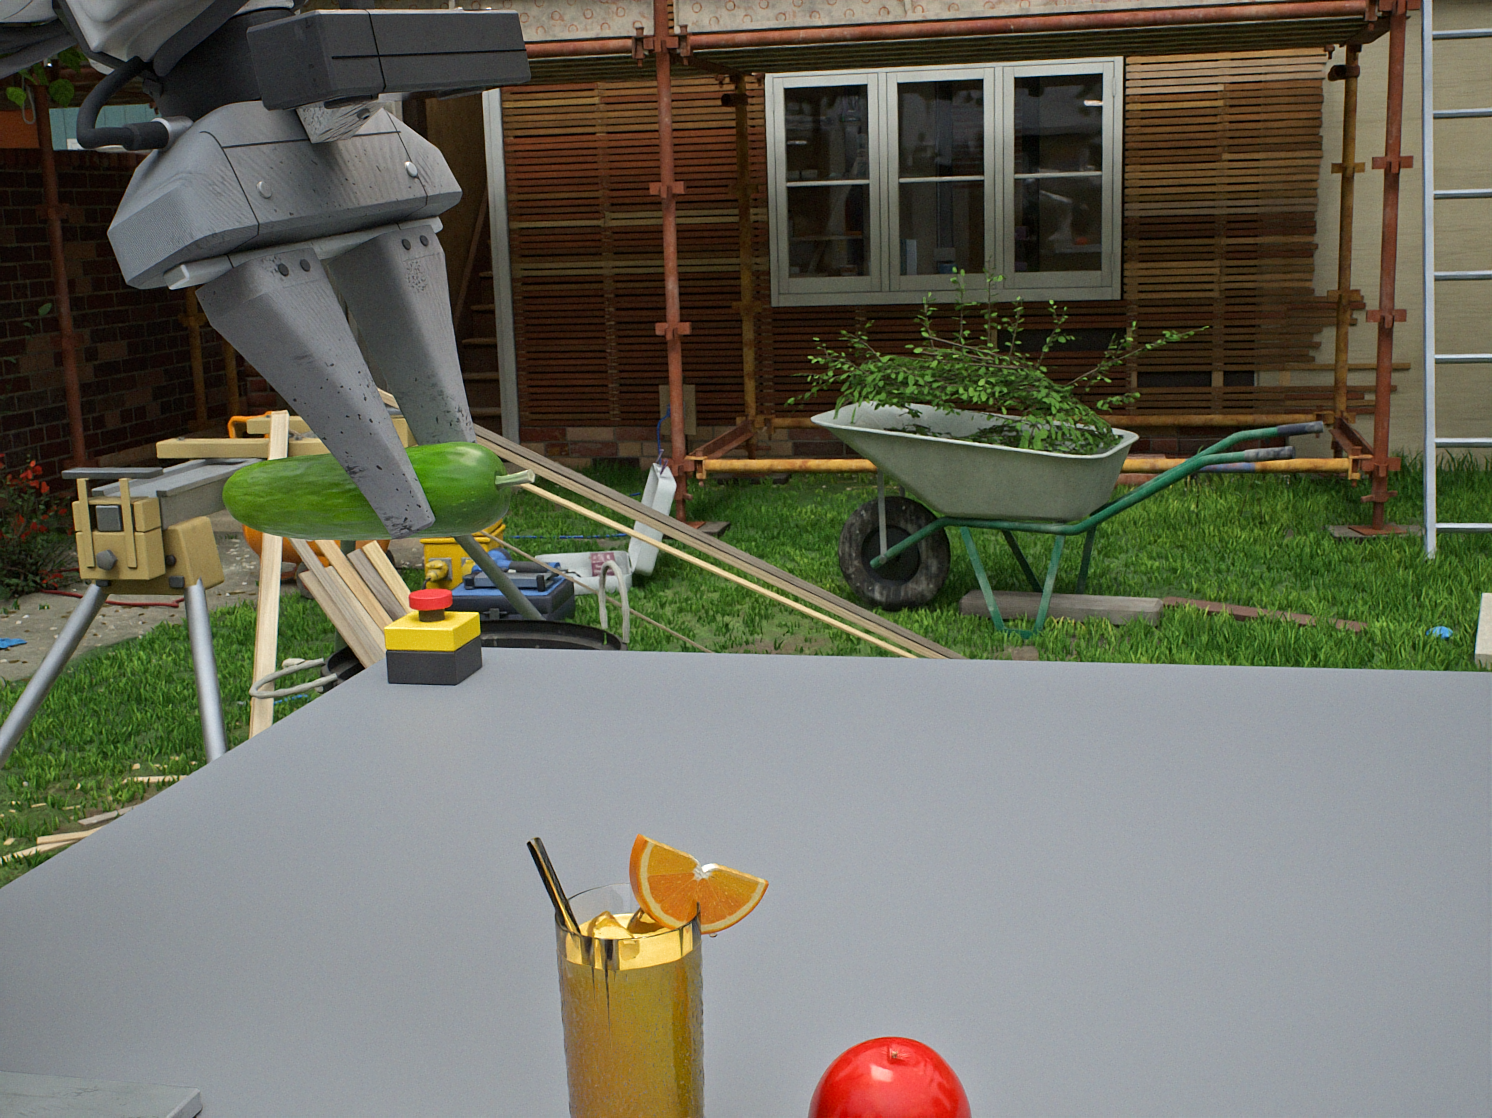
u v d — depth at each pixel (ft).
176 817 4.246
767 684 5.254
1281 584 17.789
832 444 26.107
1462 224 23.767
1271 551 18.947
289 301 1.984
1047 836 3.932
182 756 12.995
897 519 16.867
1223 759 4.424
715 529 21.286
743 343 25.129
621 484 25.486
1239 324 24.599
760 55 21.880
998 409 25.633
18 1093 2.829
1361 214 24.005
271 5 2.051
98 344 26.003
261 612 10.426
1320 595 16.629
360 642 10.627
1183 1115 2.725
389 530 2.119
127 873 3.889
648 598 17.902
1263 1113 2.724
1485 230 23.723
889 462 16.104
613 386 26.666
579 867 3.838
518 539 21.352
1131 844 3.867
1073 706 4.925
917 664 5.425
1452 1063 2.859
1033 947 3.353
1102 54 23.177
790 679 5.301
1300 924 3.418
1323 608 16.419
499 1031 3.080
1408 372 24.292
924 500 16.208
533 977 3.293
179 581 10.293
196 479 10.544
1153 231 24.683
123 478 9.986
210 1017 3.171
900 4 20.065
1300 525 20.486
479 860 3.899
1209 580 17.952
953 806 4.146
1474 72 23.359
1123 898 3.572
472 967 3.345
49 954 3.469
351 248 2.180
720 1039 3.024
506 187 26.424
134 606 18.505
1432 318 18.348
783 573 13.863
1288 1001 3.096
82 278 25.588
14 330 24.051
